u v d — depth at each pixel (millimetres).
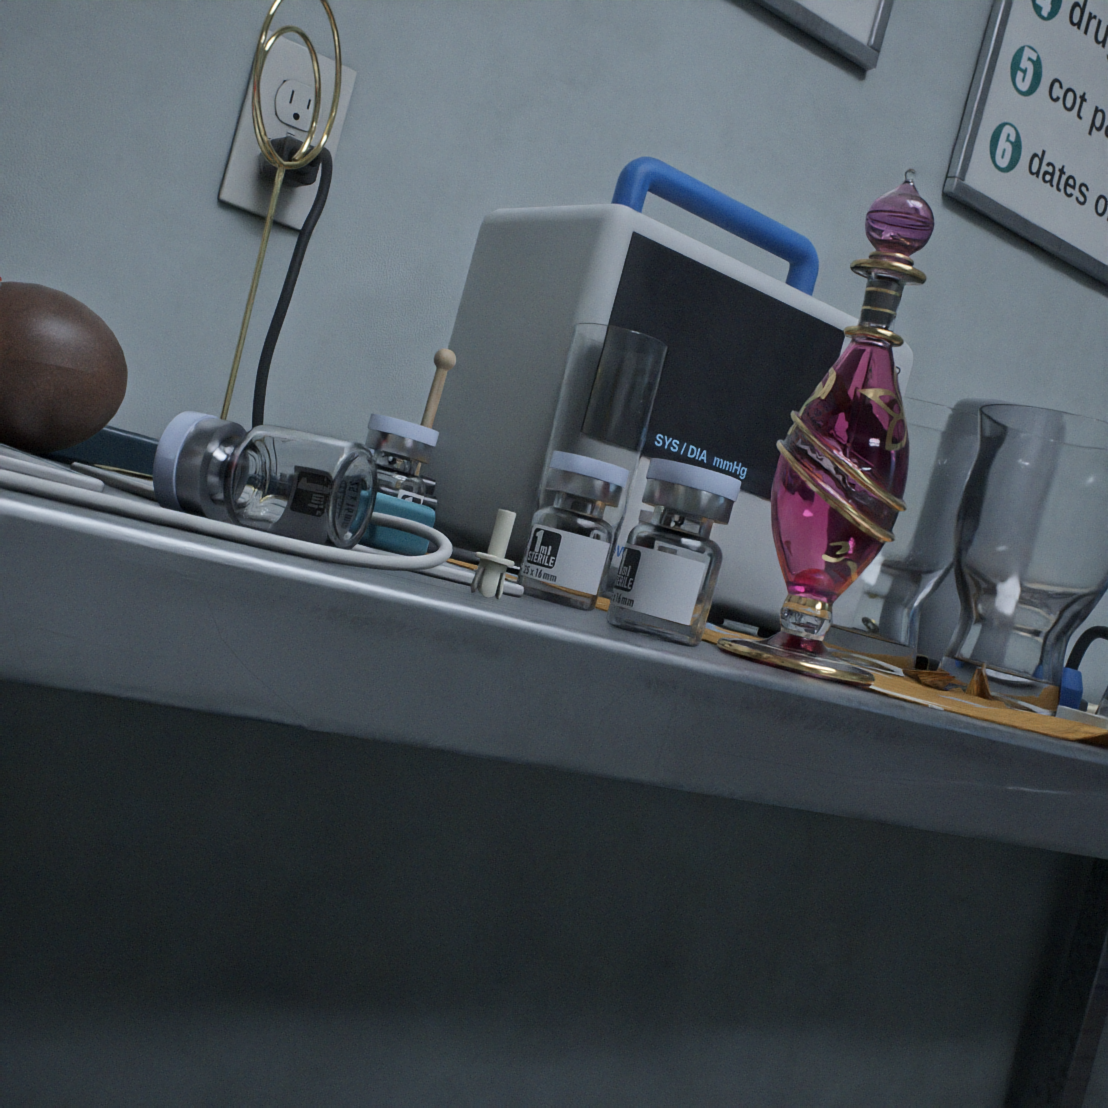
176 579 293
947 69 1309
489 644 337
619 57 1112
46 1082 985
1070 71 1389
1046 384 1456
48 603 279
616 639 361
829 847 1385
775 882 1351
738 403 877
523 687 345
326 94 979
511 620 341
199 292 958
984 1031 1568
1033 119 1371
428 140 1033
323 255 1002
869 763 417
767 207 1217
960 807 443
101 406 505
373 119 1007
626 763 366
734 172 1192
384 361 1041
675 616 415
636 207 883
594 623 415
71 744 958
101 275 921
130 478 478
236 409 985
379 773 1093
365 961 1112
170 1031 1030
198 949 1032
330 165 904
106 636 286
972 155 1333
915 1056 1508
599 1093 1269
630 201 881
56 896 968
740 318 866
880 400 448
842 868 1400
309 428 1017
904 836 1443
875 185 1282
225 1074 1060
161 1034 1027
